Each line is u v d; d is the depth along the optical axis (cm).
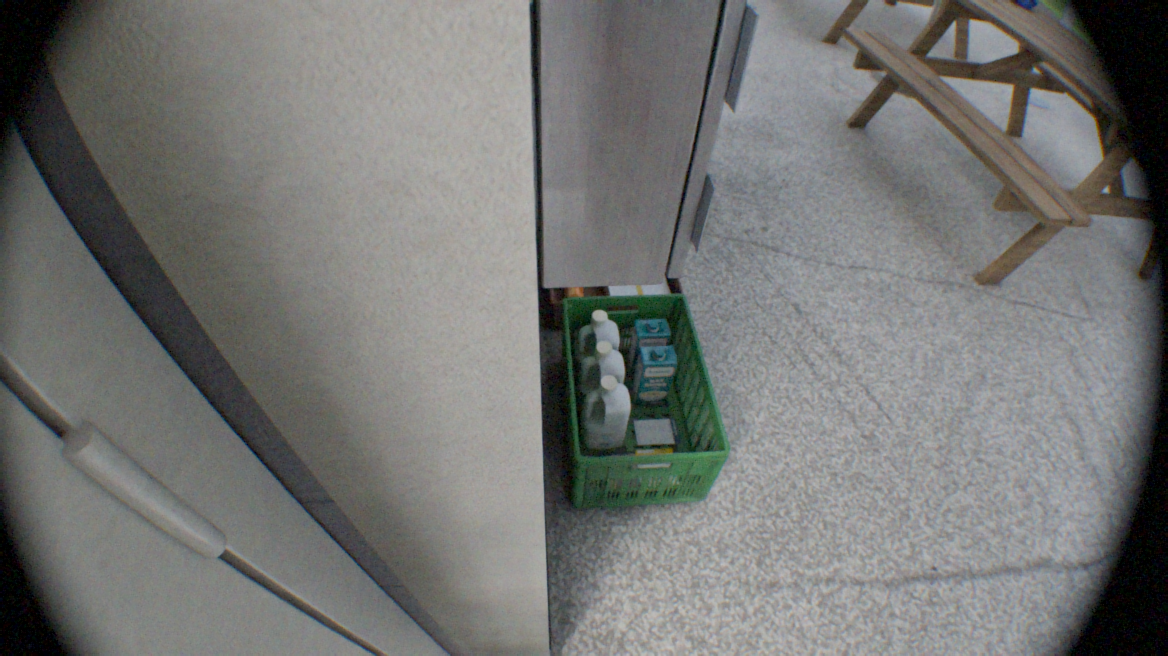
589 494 129.6
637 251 41.5
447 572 49.8
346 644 42.7
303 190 17.2
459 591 55.3
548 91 31.3
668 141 34.3
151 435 21.1
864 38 231.7
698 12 28.2
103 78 13.4
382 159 16.5
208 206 17.2
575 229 39.4
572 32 28.7
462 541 43.3
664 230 40.0
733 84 31.5
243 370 24.2
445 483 34.7
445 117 15.6
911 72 207.8
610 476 116.1
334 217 18.1
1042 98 311.0
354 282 20.5
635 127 33.4
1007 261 177.0
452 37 13.9
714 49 30.3
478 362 24.9
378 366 24.6
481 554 46.1
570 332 147.3
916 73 208.9
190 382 24.2
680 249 41.9
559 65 30.1
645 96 31.9
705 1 27.7
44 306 15.6
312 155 16.2
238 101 14.6
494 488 35.7
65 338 16.6
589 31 28.7
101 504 18.2
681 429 142.2
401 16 13.3
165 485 21.8
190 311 21.0
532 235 19.3
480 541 43.5
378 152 16.3
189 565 23.4
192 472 23.9
